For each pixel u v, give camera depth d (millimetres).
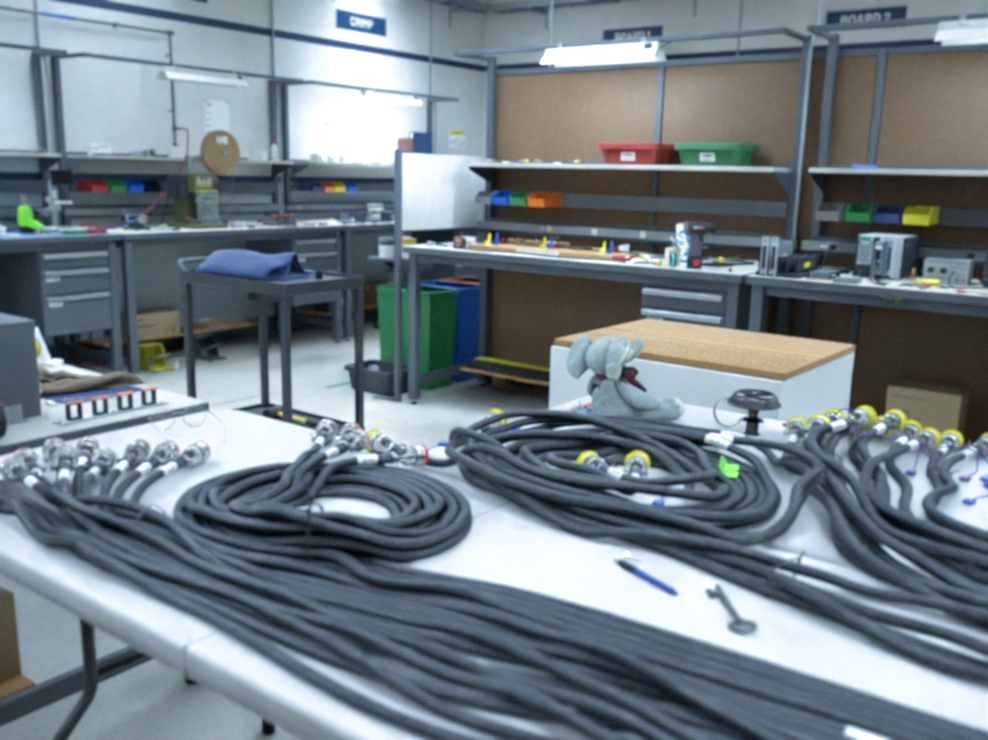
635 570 1333
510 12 8830
